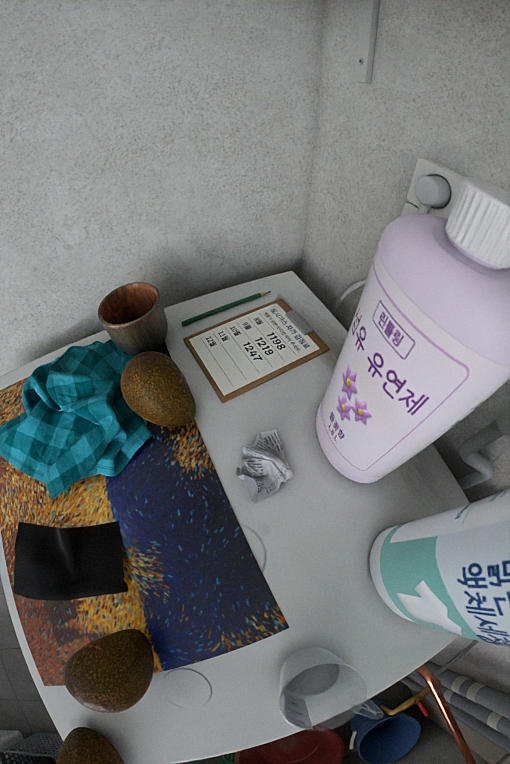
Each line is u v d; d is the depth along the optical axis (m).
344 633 0.221
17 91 0.149
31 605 0.225
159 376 0.292
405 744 0.459
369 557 0.261
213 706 0.181
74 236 0.347
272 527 0.284
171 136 0.290
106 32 0.137
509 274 0.102
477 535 0.116
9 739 0.425
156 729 0.160
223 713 0.177
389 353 0.159
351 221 0.388
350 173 0.337
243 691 0.192
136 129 0.264
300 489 0.304
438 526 0.162
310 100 0.295
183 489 0.305
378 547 0.242
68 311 0.441
